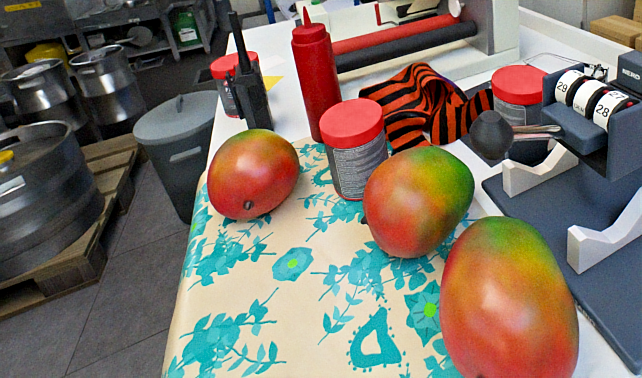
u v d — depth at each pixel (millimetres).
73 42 3496
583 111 315
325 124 427
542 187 412
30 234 1215
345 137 403
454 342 246
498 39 691
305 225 409
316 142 546
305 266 364
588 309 294
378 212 337
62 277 1263
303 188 462
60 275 1259
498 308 240
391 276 346
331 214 420
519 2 2901
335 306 325
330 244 384
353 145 407
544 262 270
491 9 668
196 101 1516
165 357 310
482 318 239
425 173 357
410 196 338
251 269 366
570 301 257
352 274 351
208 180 409
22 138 1439
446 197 348
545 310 240
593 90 314
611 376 263
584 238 309
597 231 338
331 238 390
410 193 339
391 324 307
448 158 385
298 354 294
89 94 1914
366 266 357
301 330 310
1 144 1565
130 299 1246
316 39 501
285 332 310
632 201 349
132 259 1391
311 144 543
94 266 1311
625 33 1957
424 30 732
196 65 3075
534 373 223
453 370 274
